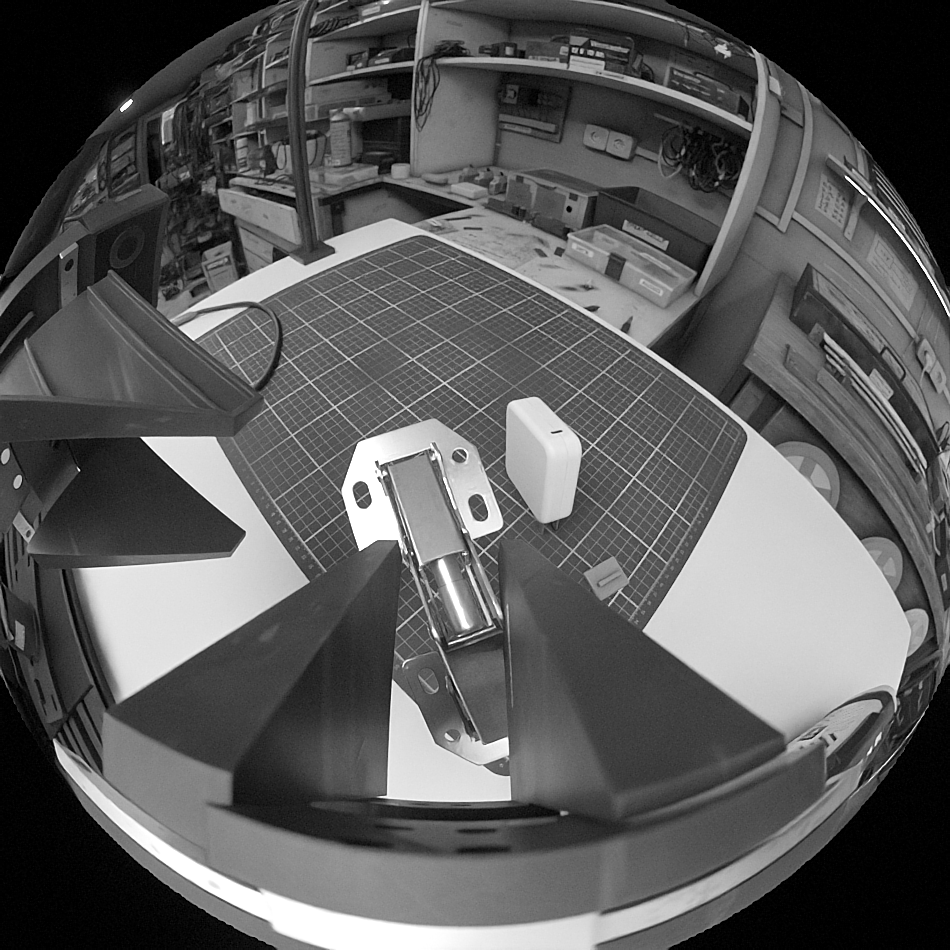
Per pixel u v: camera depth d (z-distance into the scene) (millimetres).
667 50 425
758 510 339
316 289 481
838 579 296
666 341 1254
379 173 1072
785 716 220
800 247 669
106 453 103
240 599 259
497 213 868
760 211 689
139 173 2332
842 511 477
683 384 427
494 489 328
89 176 1383
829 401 417
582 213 816
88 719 136
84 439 89
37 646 131
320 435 345
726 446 379
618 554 303
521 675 68
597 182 1021
